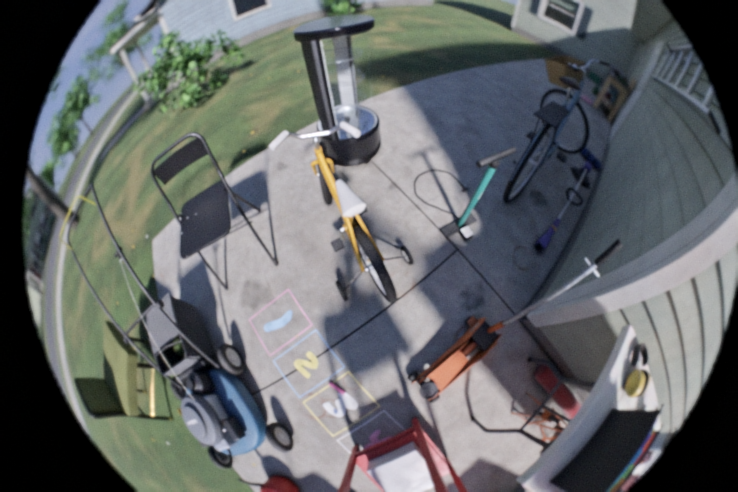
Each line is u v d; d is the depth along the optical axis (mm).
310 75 936
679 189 230
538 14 3478
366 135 1364
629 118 1264
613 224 734
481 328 955
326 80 943
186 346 719
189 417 487
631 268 394
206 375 747
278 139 813
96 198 379
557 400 724
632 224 531
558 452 213
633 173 739
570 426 261
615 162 1201
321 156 991
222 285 1131
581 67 887
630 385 216
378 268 843
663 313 228
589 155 1604
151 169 674
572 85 725
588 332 605
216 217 880
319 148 965
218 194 944
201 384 657
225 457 553
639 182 609
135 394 414
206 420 521
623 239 563
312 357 1005
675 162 272
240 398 747
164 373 614
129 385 401
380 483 501
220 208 903
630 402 199
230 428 578
